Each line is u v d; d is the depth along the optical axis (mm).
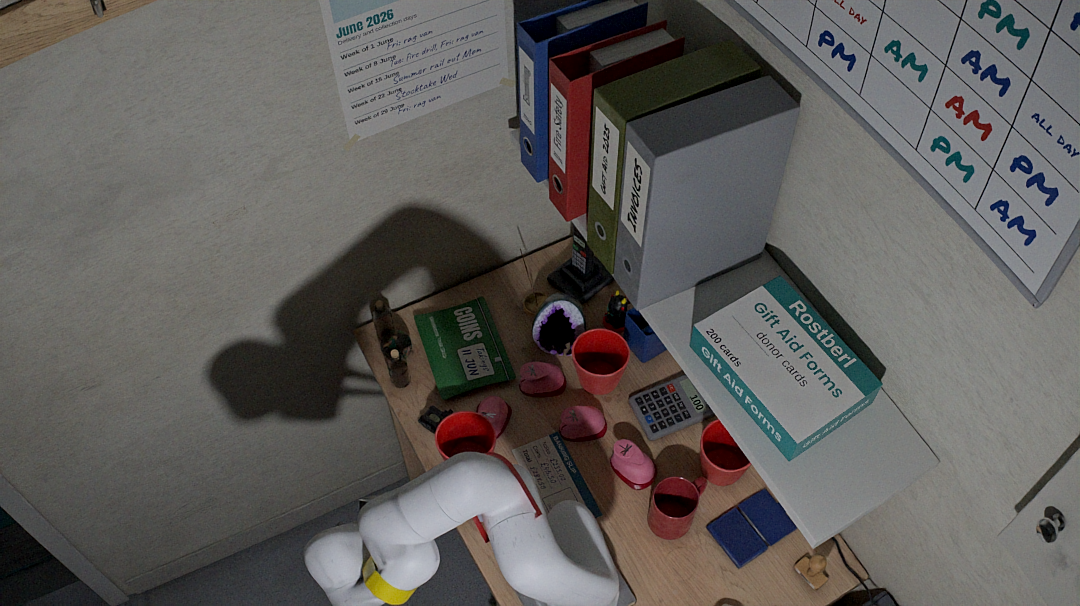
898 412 1333
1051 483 965
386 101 1556
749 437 1316
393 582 1158
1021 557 1059
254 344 1836
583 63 1393
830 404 1282
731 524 1652
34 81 1178
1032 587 1158
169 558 2261
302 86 1445
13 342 1493
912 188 1130
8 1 1067
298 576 2351
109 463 1868
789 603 1568
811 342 1345
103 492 1928
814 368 1318
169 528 2161
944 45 957
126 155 1360
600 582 1258
